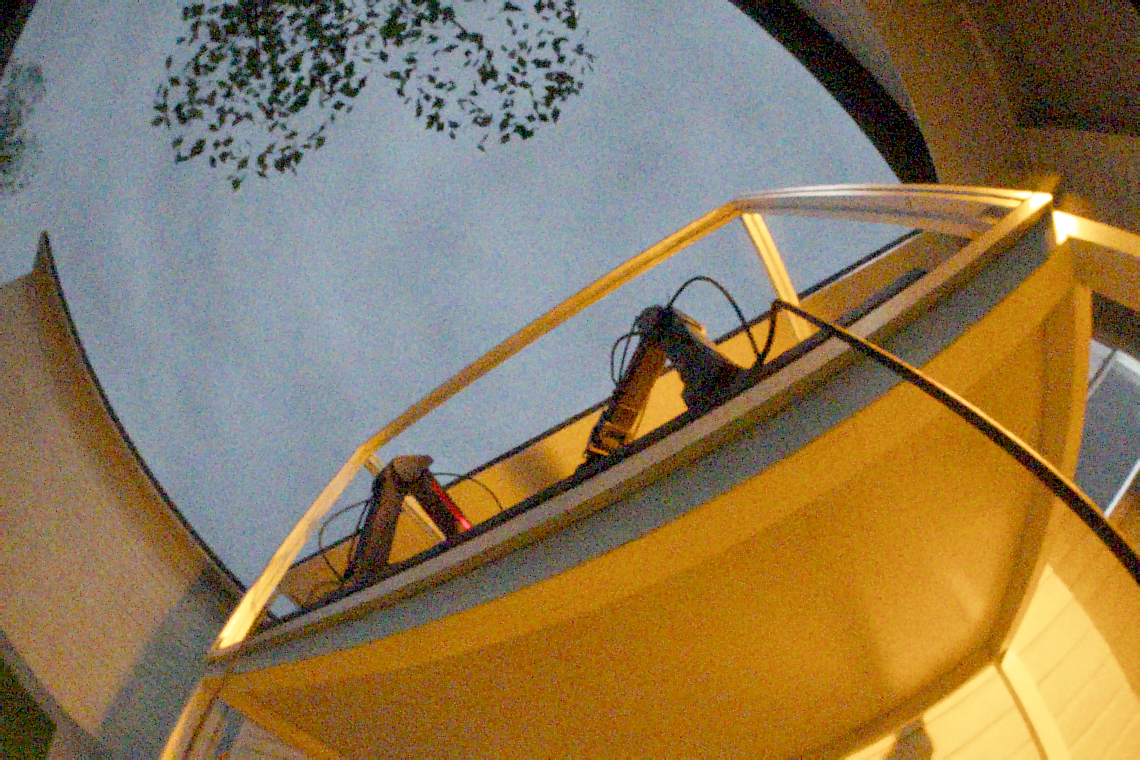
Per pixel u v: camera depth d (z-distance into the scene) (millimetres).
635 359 725
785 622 318
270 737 1569
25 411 1474
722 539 221
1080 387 176
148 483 2840
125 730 1271
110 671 1517
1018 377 218
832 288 1939
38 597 1050
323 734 503
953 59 1235
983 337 168
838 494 259
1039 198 163
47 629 1000
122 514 2507
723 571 286
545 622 252
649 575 232
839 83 2014
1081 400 181
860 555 286
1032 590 300
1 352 1142
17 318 1394
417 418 1109
